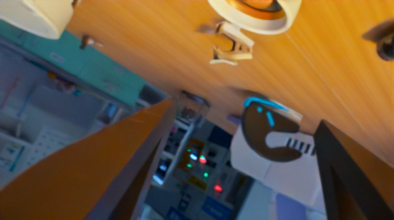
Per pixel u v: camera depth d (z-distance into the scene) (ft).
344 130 1.905
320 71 1.296
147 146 0.310
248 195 12.031
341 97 1.448
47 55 6.186
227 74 1.937
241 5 0.803
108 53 3.082
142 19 1.700
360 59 1.061
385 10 0.783
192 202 16.734
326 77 1.323
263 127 1.949
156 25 1.689
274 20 0.772
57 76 6.660
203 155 16.020
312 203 2.184
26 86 7.610
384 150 1.905
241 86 2.043
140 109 9.105
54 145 8.290
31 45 5.970
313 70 1.319
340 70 1.205
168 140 18.211
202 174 15.501
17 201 0.196
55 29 1.366
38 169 0.228
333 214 0.339
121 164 0.252
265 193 12.724
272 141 2.522
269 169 2.441
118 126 0.306
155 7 1.461
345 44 1.019
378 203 0.261
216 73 2.026
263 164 2.486
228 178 14.464
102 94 6.988
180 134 17.730
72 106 8.412
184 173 16.506
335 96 1.475
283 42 1.209
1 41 5.584
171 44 1.884
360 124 1.685
